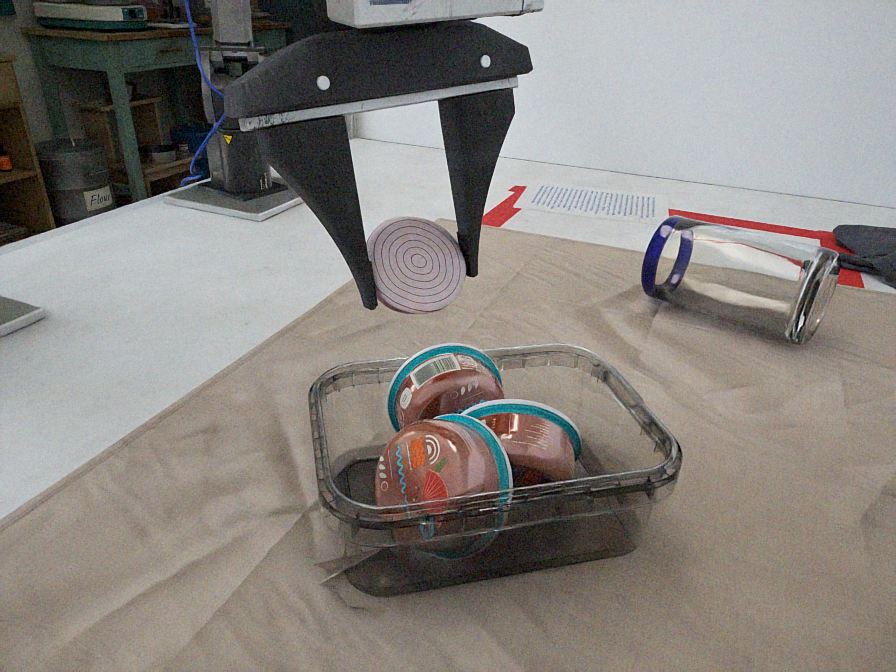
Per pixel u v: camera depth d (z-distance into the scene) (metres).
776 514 0.396
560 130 1.123
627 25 1.013
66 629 0.313
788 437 0.465
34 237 0.773
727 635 0.321
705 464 0.436
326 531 0.373
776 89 0.969
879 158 0.953
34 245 0.743
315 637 0.313
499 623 0.323
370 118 1.260
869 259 0.731
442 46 0.303
